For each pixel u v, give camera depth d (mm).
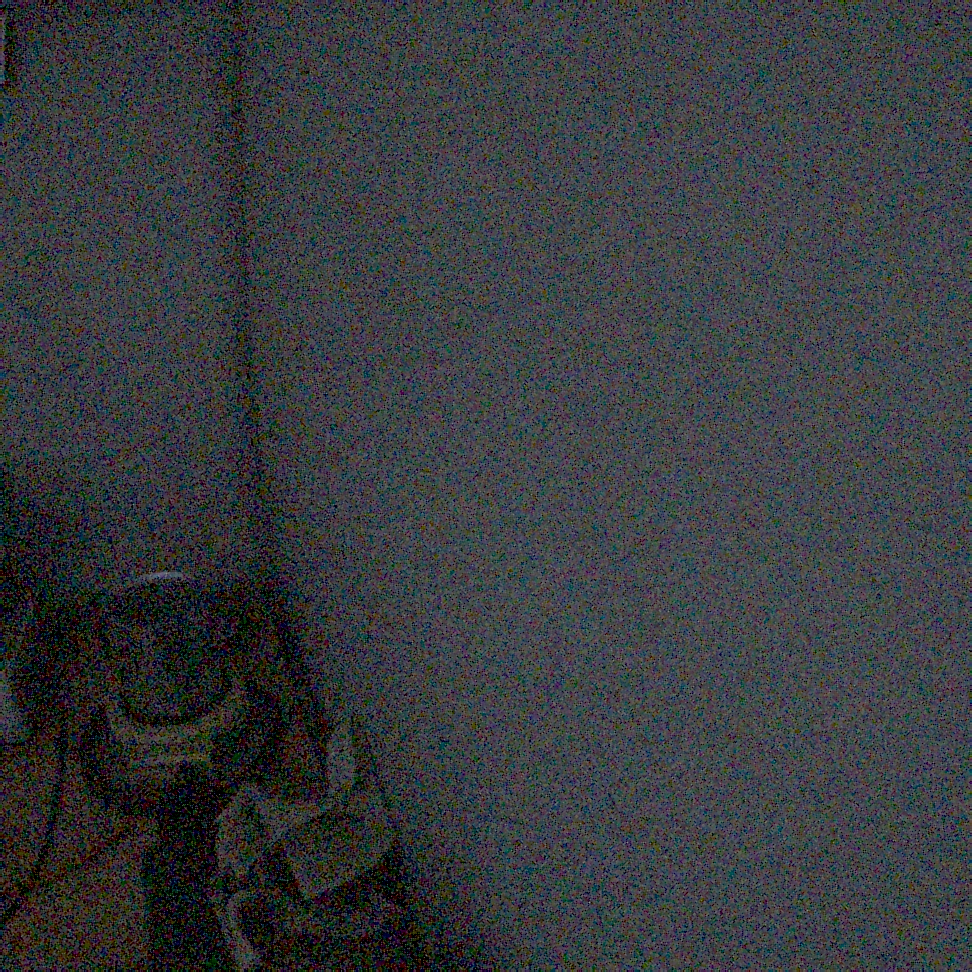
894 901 98
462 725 298
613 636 174
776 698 123
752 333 117
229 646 786
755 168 108
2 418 796
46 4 648
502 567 232
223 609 908
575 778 205
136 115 742
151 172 774
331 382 440
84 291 790
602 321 159
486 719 269
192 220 813
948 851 89
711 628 139
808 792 117
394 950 627
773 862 127
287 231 531
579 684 195
